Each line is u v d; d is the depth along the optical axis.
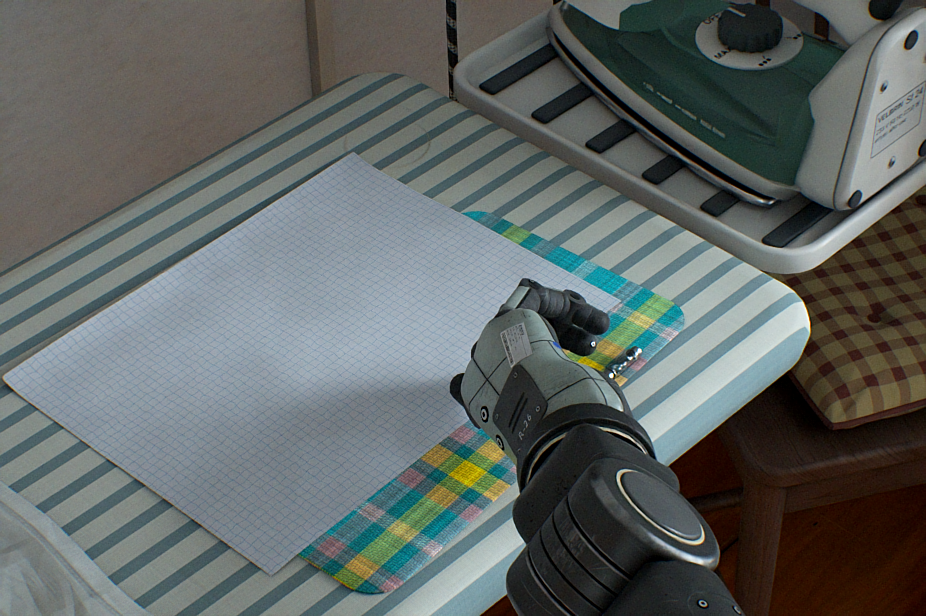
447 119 1.296
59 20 1.380
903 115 1.198
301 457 1.060
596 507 0.830
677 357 1.119
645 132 1.293
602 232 1.205
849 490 1.683
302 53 1.578
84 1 1.388
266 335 1.136
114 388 1.106
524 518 0.904
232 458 1.061
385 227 1.210
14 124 1.393
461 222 1.211
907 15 1.156
